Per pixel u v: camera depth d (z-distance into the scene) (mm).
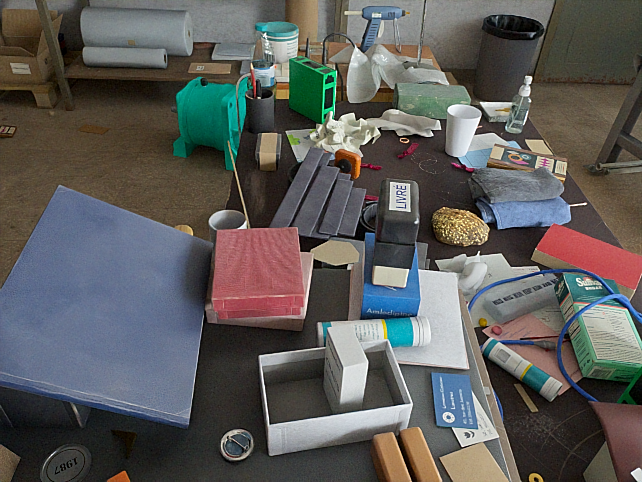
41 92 3041
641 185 2713
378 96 1595
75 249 492
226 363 533
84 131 2907
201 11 3403
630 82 3769
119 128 2958
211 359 536
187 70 3082
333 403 481
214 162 2714
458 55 3618
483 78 3393
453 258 983
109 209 552
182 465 448
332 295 615
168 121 3050
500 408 736
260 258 550
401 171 1240
